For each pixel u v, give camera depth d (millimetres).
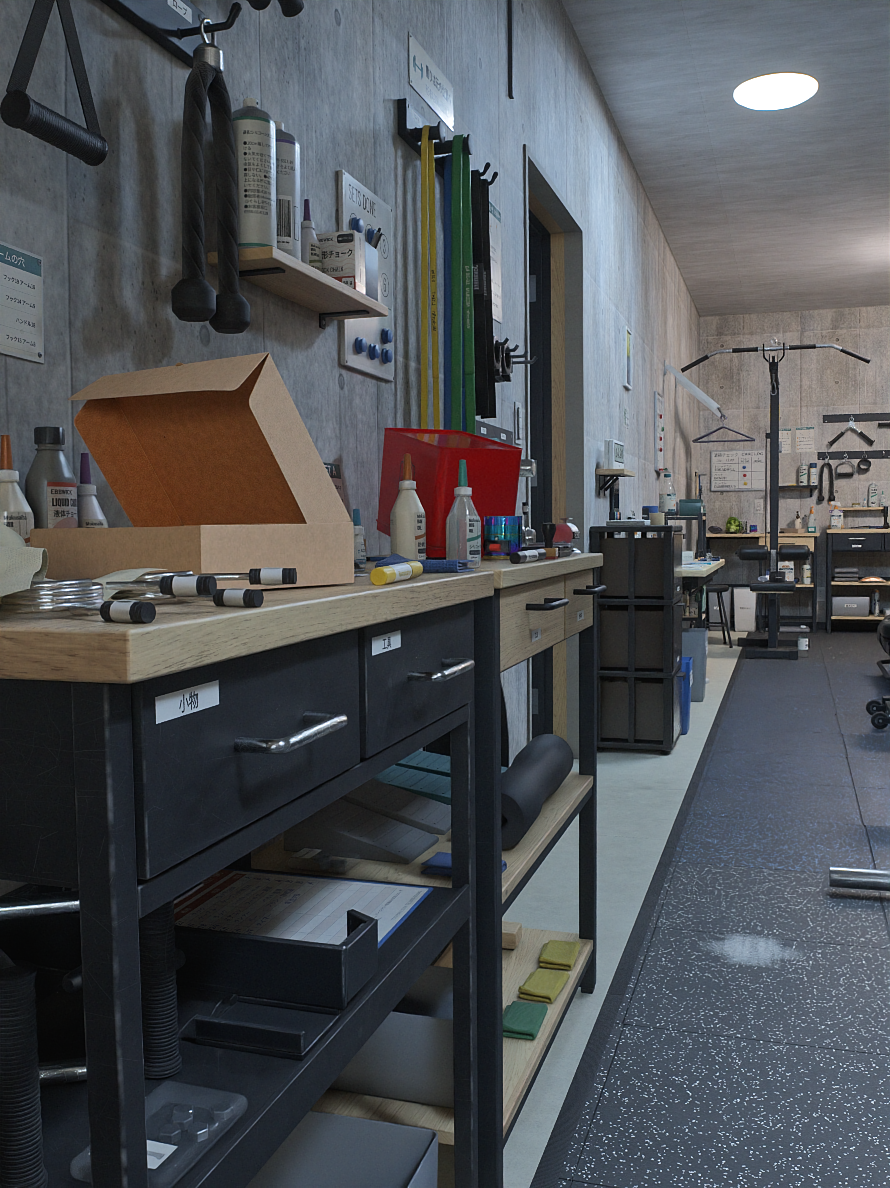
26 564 708
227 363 950
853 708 5287
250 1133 772
